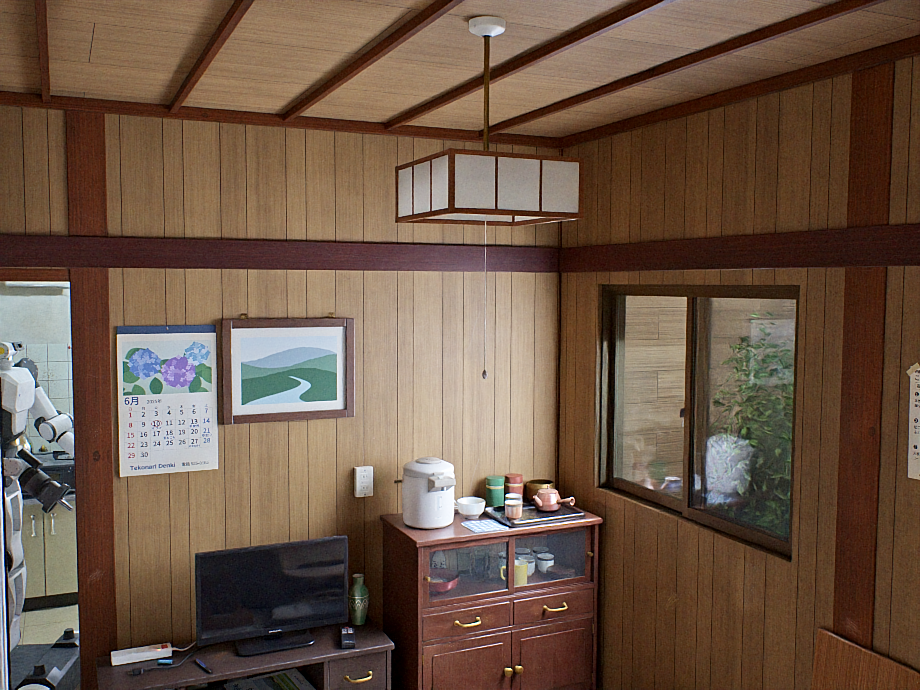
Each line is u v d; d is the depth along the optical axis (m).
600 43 2.350
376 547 3.661
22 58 2.534
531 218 2.325
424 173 2.103
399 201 2.260
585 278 3.755
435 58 2.514
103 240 3.129
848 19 2.129
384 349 3.618
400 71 2.670
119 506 3.231
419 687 3.339
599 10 2.067
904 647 2.370
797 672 2.720
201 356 3.311
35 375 3.772
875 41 2.319
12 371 3.531
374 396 3.613
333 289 3.512
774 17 2.115
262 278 3.392
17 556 3.609
